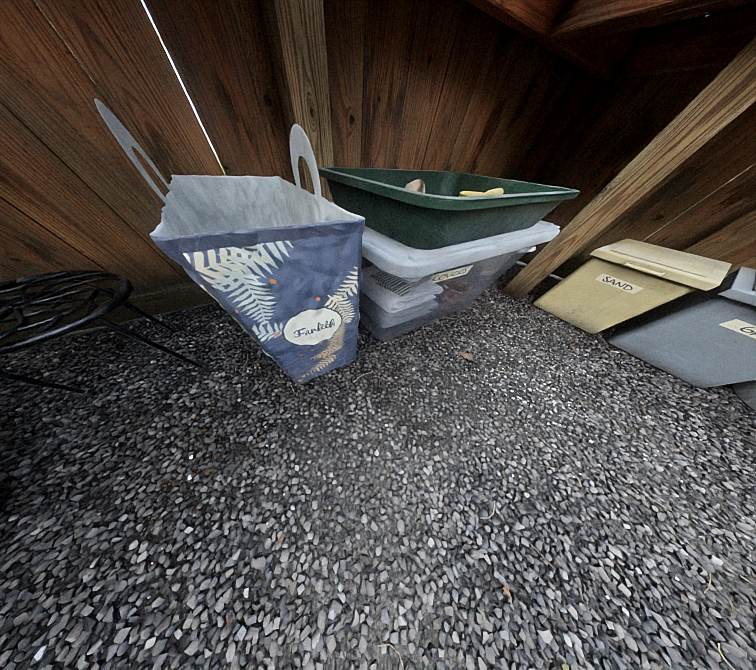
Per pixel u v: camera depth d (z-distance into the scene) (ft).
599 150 2.396
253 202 1.248
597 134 2.359
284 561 0.861
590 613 0.819
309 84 1.132
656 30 1.689
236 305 0.638
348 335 1.242
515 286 2.571
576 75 2.112
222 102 1.176
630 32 1.691
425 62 1.465
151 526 0.916
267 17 0.987
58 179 1.119
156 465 1.083
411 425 1.339
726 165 1.843
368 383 1.555
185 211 0.857
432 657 0.724
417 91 1.579
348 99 1.426
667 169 1.372
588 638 0.774
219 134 1.269
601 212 1.701
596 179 2.510
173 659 0.695
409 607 0.798
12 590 0.773
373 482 1.095
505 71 1.766
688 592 0.883
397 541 0.939
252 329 0.767
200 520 0.942
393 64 1.393
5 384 1.358
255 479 1.061
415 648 0.740
